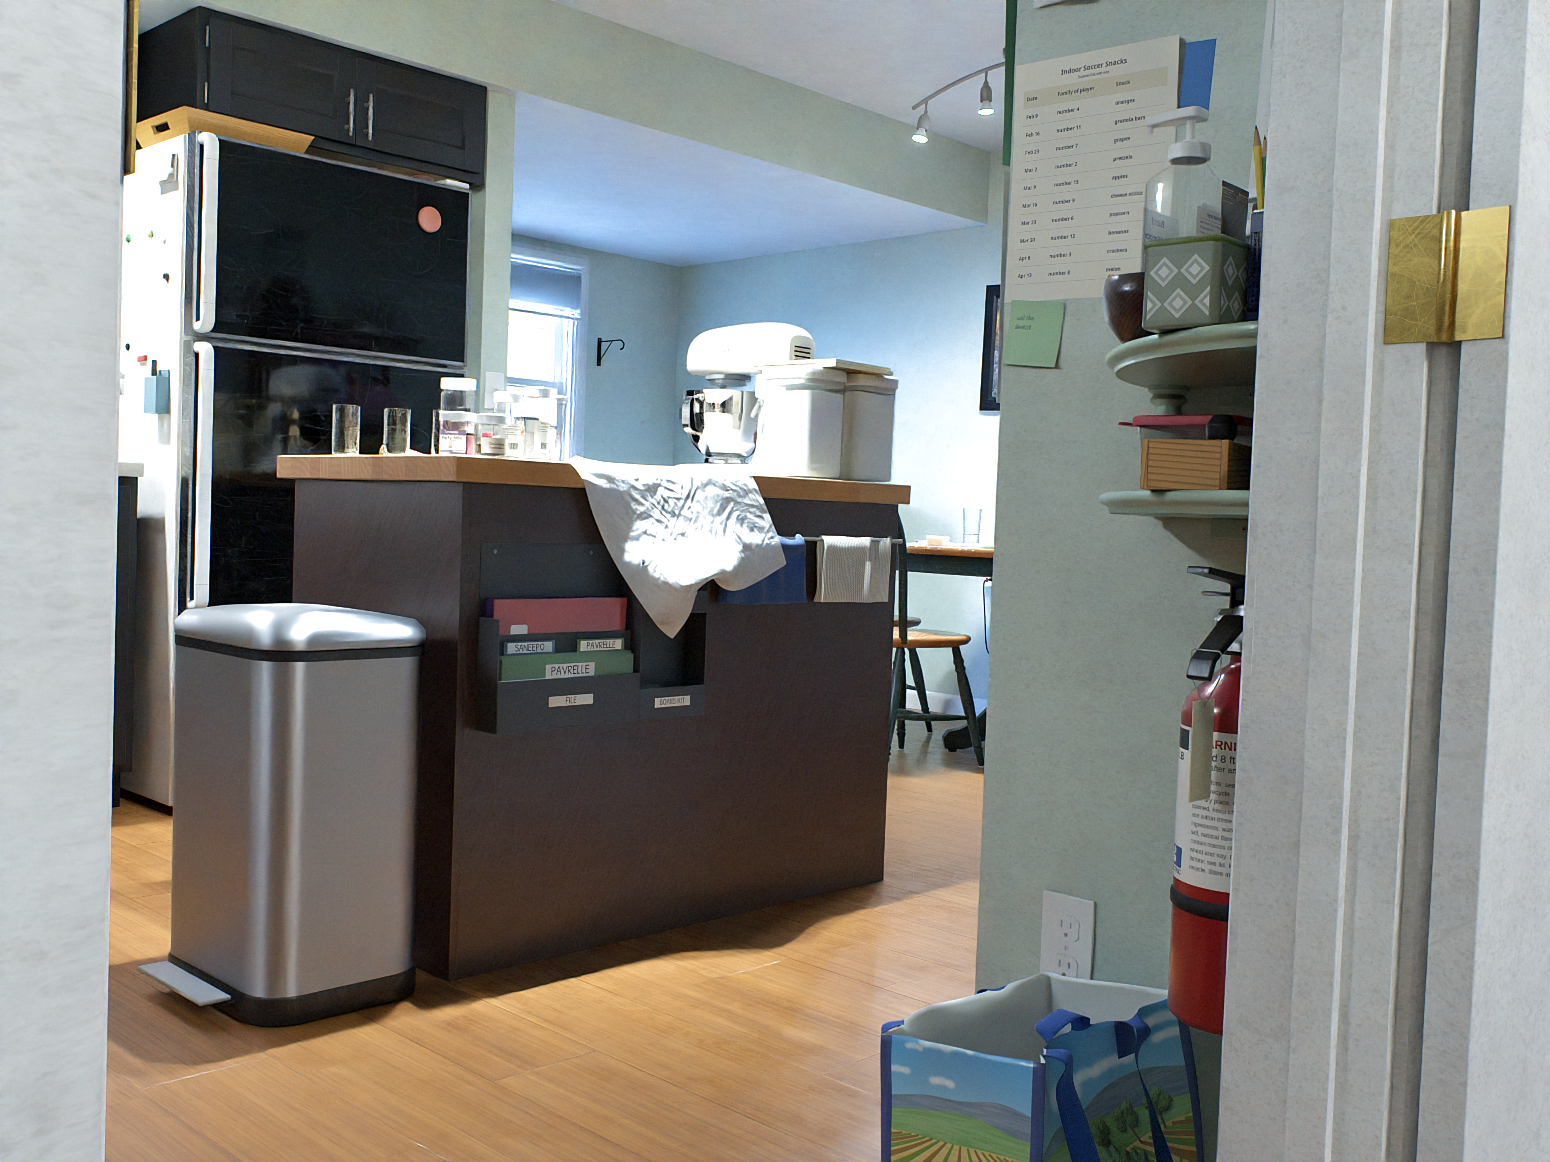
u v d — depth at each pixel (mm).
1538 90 1011
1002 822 1776
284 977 2317
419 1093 2079
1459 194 1045
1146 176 1638
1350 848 1085
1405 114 1056
